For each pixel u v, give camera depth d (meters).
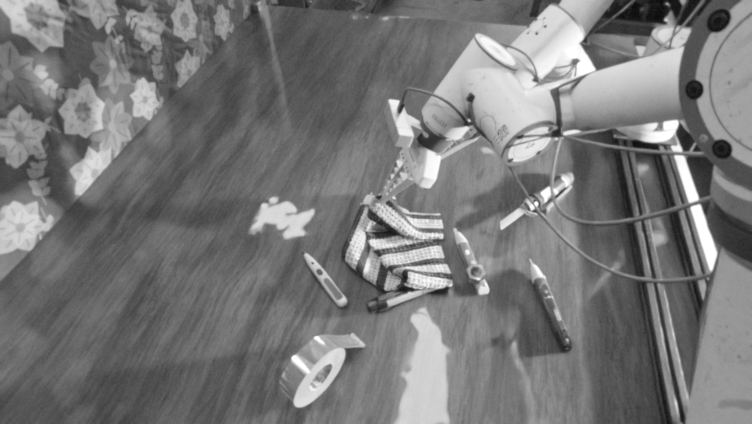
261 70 1.313
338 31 1.467
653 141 0.999
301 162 1.034
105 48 0.978
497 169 1.002
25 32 0.802
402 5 3.269
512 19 3.077
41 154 0.866
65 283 0.821
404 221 0.847
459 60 0.642
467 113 0.657
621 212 0.908
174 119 1.158
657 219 0.893
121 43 1.021
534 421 0.643
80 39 0.910
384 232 0.875
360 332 0.742
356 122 1.134
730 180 0.249
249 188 0.979
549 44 0.714
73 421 0.655
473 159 1.027
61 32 0.866
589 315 0.754
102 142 1.015
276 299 0.788
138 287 0.812
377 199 0.827
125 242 0.884
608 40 1.388
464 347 0.721
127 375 0.701
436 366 0.701
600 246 0.851
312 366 0.602
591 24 0.808
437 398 0.668
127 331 0.753
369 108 1.173
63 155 0.917
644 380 0.677
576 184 0.964
